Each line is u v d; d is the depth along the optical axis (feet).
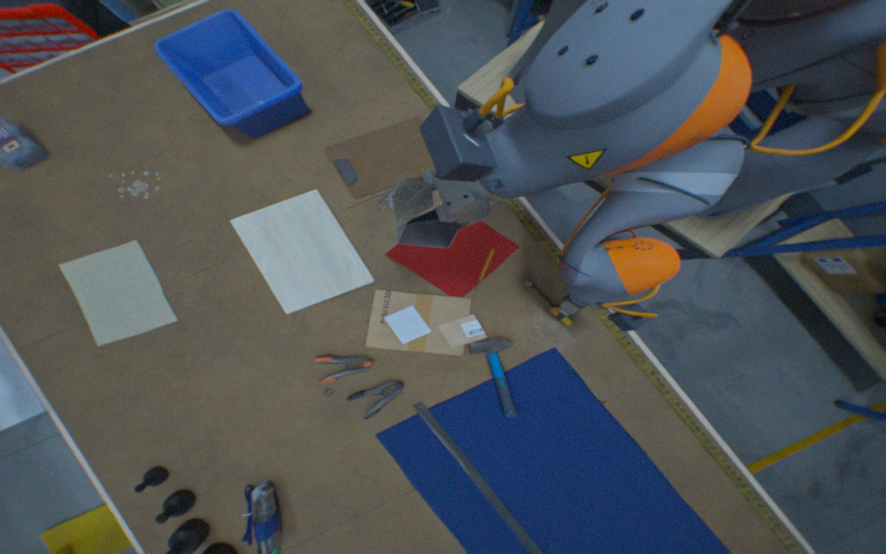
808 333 4.780
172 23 2.479
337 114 2.405
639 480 2.154
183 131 2.398
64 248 2.320
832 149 1.480
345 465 2.175
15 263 2.311
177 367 2.239
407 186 1.022
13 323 2.272
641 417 2.196
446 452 2.177
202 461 2.181
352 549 2.126
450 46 5.225
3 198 2.356
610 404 2.204
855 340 4.127
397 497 2.159
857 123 0.943
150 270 2.298
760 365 4.740
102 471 2.177
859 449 4.626
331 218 2.306
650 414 2.197
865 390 4.701
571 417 2.194
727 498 2.146
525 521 2.135
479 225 2.318
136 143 2.391
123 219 2.338
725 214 2.122
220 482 2.168
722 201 1.990
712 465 2.165
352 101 2.415
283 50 2.455
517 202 2.338
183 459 2.182
